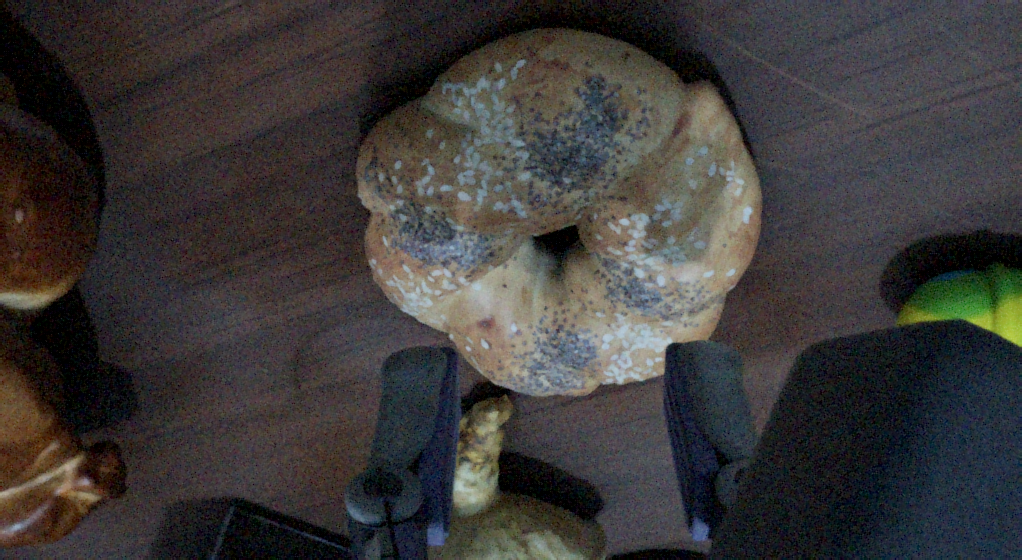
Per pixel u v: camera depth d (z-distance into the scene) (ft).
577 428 1.161
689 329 0.951
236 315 1.136
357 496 0.652
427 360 0.749
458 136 0.870
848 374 0.272
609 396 1.125
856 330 1.023
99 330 1.182
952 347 0.243
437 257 0.914
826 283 0.995
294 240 1.061
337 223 1.040
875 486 0.239
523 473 1.218
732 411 0.710
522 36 0.860
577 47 0.845
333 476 1.272
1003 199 0.914
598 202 0.881
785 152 0.919
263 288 1.107
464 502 1.154
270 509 1.329
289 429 1.233
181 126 0.999
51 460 1.070
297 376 1.178
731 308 1.030
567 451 1.185
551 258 0.981
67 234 0.946
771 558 0.263
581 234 0.914
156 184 1.045
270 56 0.939
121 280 1.131
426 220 0.904
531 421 1.165
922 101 0.872
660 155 0.847
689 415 0.709
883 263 0.972
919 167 0.908
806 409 0.285
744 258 0.904
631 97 0.837
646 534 1.249
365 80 0.939
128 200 1.063
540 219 0.888
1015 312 0.883
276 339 1.149
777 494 0.277
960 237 0.943
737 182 0.875
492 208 0.875
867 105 0.881
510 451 1.199
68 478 1.119
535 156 0.862
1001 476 0.240
